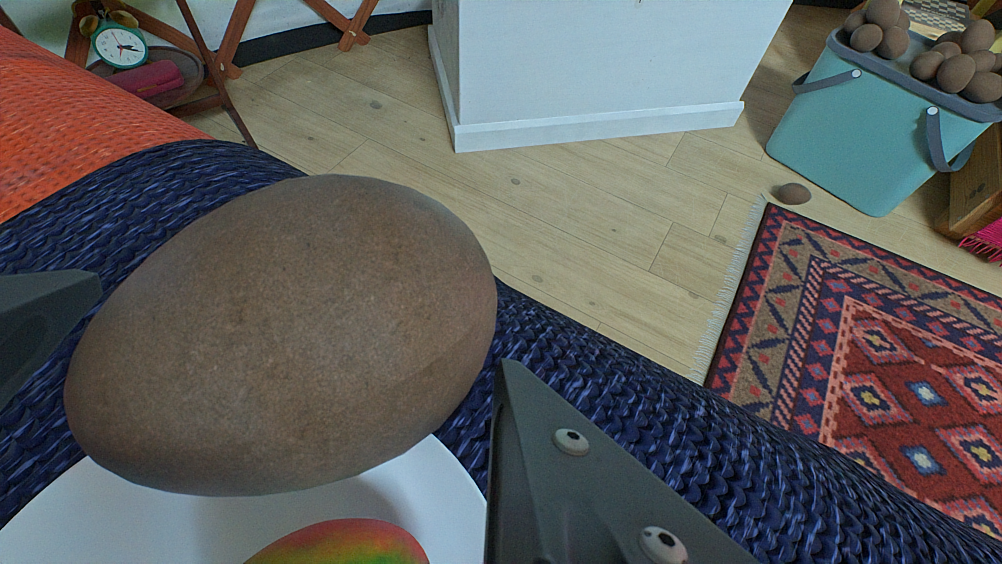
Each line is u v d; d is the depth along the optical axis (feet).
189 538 0.756
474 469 0.859
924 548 0.873
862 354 3.421
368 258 0.245
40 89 1.447
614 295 3.598
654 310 3.544
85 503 0.712
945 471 2.974
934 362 3.421
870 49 3.611
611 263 3.773
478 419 0.911
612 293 3.608
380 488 0.794
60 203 1.130
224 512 0.779
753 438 0.997
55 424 0.858
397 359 0.246
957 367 3.409
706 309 3.578
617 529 0.203
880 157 3.907
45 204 1.126
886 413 3.172
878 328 3.559
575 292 3.592
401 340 0.246
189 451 0.230
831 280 3.794
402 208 0.276
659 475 0.879
